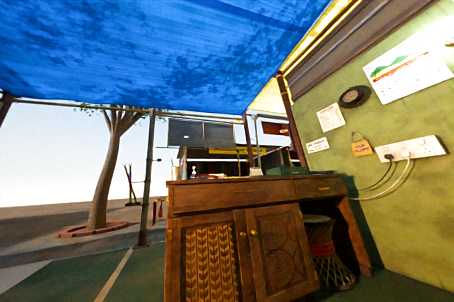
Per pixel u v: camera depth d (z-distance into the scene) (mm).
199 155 6621
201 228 700
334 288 860
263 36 1500
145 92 1978
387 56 1064
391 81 1040
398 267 985
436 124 864
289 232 843
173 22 1209
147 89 1921
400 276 953
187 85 1936
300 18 1447
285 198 913
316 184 1043
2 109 1802
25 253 1808
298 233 860
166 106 2418
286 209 888
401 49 1001
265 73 2039
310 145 1620
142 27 1204
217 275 651
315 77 1671
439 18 867
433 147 836
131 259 1454
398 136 1005
